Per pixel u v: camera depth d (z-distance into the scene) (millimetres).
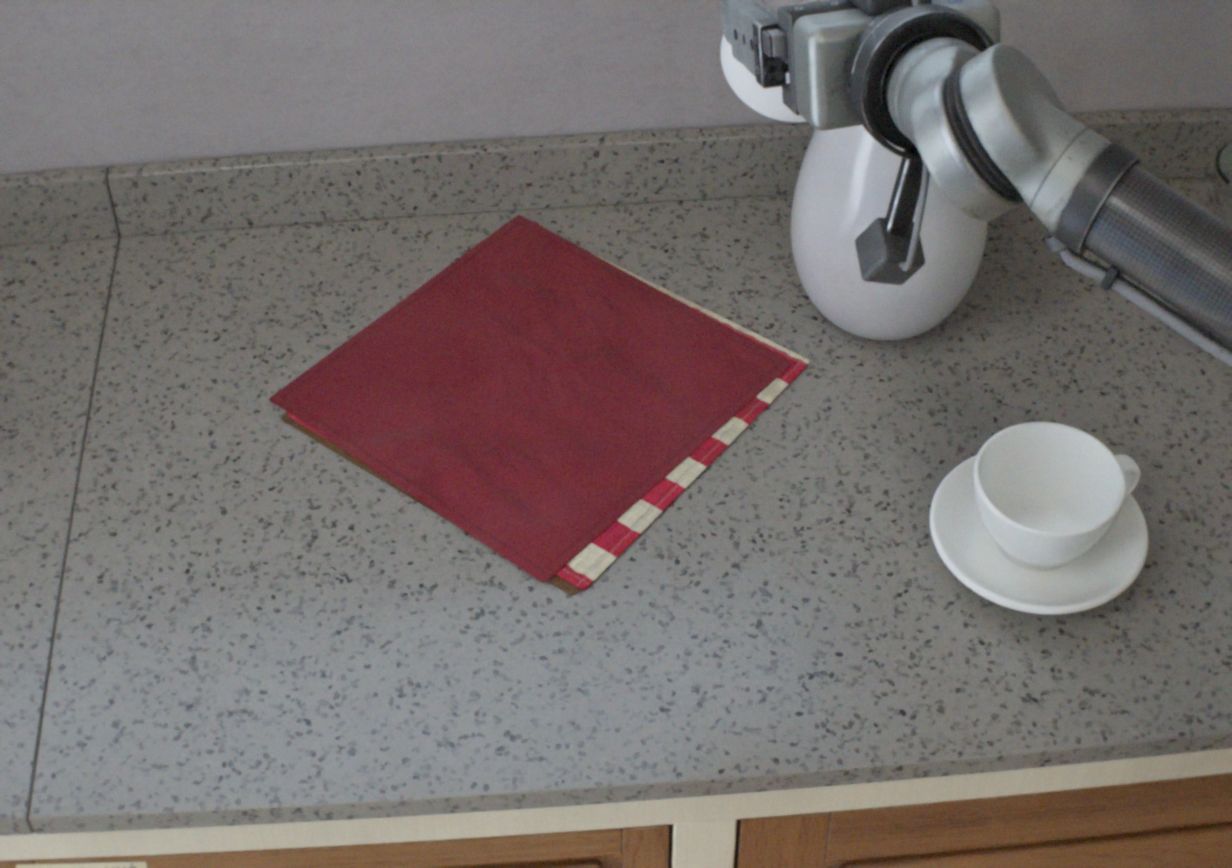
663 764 1117
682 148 1454
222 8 1351
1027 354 1364
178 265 1443
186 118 1417
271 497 1271
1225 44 1441
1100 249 750
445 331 1381
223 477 1284
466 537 1245
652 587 1214
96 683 1160
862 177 1264
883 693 1152
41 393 1344
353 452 1295
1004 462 1228
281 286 1424
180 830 1138
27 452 1302
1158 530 1243
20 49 1358
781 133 1453
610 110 1446
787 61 881
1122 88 1466
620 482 1274
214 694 1155
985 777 1166
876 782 1159
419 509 1262
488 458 1290
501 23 1382
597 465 1285
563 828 1166
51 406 1335
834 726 1135
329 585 1216
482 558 1232
